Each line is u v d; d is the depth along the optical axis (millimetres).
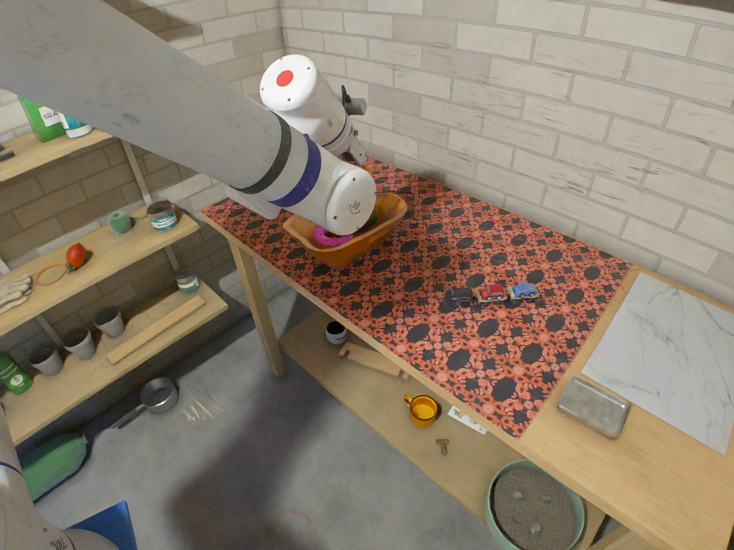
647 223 930
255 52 1468
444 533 1273
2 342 1215
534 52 919
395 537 1269
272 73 599
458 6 987
